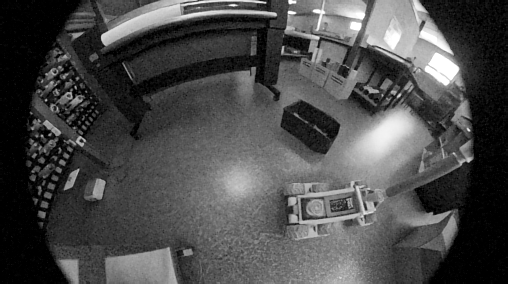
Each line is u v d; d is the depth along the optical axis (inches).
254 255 19.34
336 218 18.33
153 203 24.89
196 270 16.59
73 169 27.14
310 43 103.43
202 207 25.56
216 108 49.13
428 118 61.77
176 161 33.19
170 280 9.97
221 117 45.20
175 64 37.42
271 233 22.20
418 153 33.47
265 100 52.73
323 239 20.21
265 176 30.66
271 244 20.71
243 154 34.82
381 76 65.95
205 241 20.82
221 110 48.08
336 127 34.34
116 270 8.09
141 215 22.38
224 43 38.17
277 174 30.94
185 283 14.33
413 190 22.26
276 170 31.66
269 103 51.18
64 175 23.63
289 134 39.65
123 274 8.15
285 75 76.35
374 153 34.42
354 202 18.73
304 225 19.21
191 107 50.69
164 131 41.47
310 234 18.74
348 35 139.20
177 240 20.20
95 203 20.93
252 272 17.04
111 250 4.79
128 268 9.20
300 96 56.66
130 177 28.83
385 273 10.49
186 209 24.96
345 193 21.27
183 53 35.27
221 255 19.18
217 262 18.16
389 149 35.60
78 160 31.06
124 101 29.98
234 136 39.06
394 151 34.83
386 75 48.80
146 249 9.00
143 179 28.86
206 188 28.53
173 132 40.90
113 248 5.11
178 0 16.09
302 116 44.02
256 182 29.69
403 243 12.19
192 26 23.38
